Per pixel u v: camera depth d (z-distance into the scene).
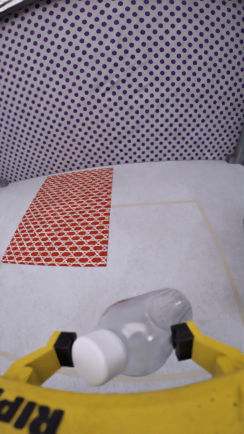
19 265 0.382
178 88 0.418
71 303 0.301
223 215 0.407
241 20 0.186
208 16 0.208
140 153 0.640
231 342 0.199
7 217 0.541
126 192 0.535
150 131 0.559
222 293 0.267
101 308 0.289
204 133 0.542
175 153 0.630
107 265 0.356
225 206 0.429
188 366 0.190
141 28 0.272
